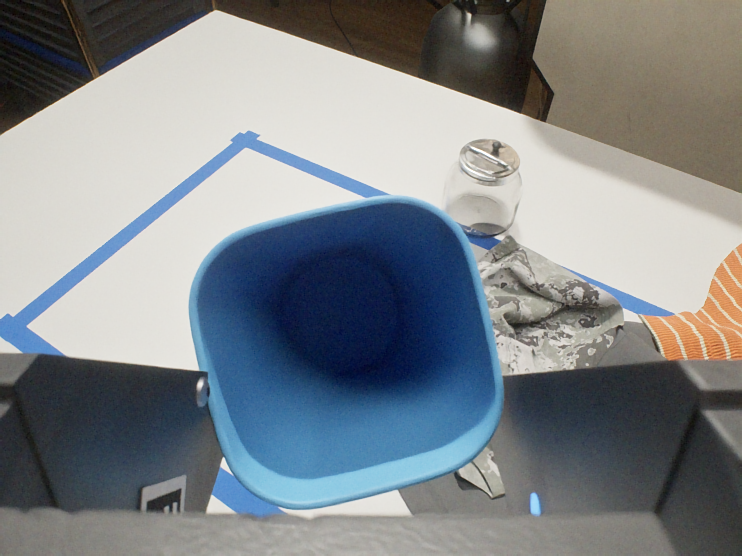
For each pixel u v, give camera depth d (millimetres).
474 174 519
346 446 145
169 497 92
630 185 628
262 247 137
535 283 493
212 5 1519
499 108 720
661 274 544
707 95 728
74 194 607
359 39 2233
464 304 132
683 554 54
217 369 123
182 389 100
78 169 634
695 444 53
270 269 168
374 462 132
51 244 559
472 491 406
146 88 741
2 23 1449
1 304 511
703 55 699
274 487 122
